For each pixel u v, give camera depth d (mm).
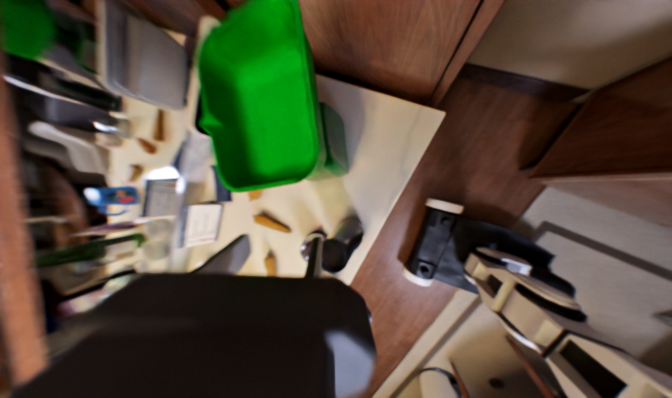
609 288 897
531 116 906
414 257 1049
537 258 853
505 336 1091
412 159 331
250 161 230
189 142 460
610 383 339
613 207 758
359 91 347
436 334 1241
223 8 321
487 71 871
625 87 634
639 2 472
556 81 775
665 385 271
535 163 927
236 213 519
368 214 377
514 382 1112
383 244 1283
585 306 939
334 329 53
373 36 236
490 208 1025
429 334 1259
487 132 979
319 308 59
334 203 401
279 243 477
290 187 438
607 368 323
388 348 1391
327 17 238
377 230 375
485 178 1012
